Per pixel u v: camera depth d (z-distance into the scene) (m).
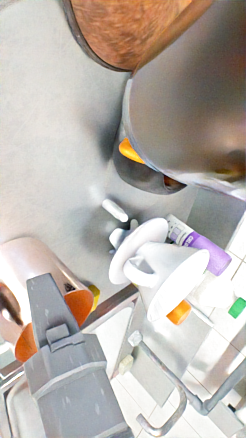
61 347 0.210
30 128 0.241
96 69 0.253
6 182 0.254
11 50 0.199
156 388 0.921
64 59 0.228
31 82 0.221
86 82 0.253
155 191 0.320
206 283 0.481
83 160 0.302
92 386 0.212
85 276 0.437
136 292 0.685
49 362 0.203
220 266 0.449
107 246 0.432
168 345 0.795
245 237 0.537
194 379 0.794
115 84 0.276
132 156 0.270
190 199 0.543
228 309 0.482
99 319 0.620
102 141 0.305
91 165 0.314
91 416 0.200
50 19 0.205
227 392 0.646
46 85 0.230
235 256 0.566
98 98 0.271
